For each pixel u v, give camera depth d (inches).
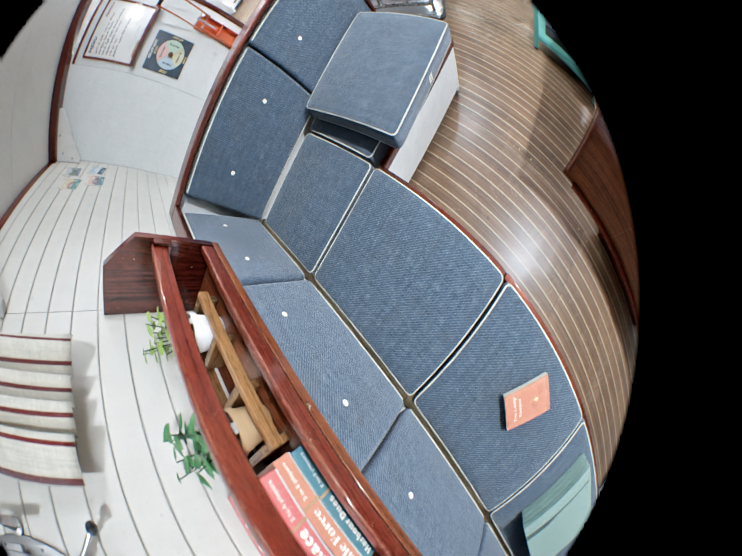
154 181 44.00
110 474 8.49
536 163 17.15
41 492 3.77
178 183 32.82
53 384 7.10
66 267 15.45
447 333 22.08
